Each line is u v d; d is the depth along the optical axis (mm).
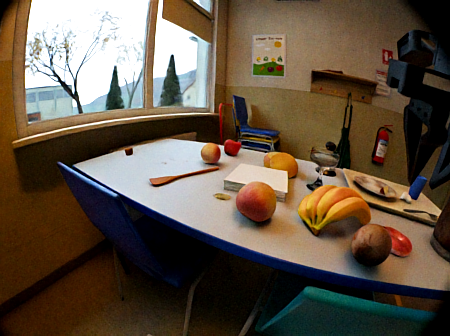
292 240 278
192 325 650
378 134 1343
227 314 718
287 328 165
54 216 711
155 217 361
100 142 929
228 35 1891
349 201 245
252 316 385
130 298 749
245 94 2108
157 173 559
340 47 1288
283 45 1625
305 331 144
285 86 1822
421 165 82
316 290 100
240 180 455
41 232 633
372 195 433
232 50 1957
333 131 1704
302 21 1374
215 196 422
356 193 285
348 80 1378
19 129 492
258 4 1513
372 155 1441
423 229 232
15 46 324
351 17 1040
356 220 317
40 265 610
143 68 1129
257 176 486
